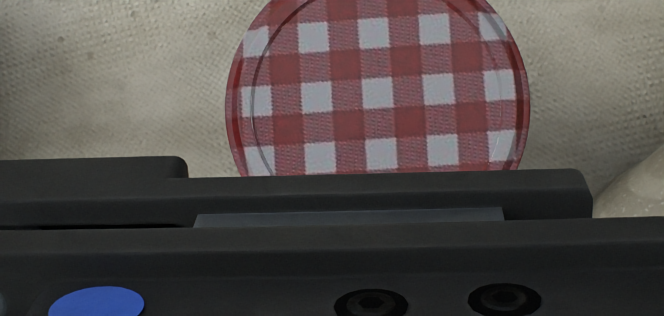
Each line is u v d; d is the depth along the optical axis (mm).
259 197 154
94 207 155
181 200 154
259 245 139
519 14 347
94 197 155
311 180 158
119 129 354
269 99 280
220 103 352
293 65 280
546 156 343
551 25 346
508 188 152
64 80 356
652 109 341
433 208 153
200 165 351
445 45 278
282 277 139
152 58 355
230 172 350
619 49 344
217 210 155
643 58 343
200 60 353
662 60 342
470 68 277
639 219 141
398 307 130
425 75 278
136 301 134
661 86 342
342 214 153
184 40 354
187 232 143
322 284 137
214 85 352
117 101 355
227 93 282
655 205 290
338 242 139
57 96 356
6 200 156
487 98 276
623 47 343
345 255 137
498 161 274
